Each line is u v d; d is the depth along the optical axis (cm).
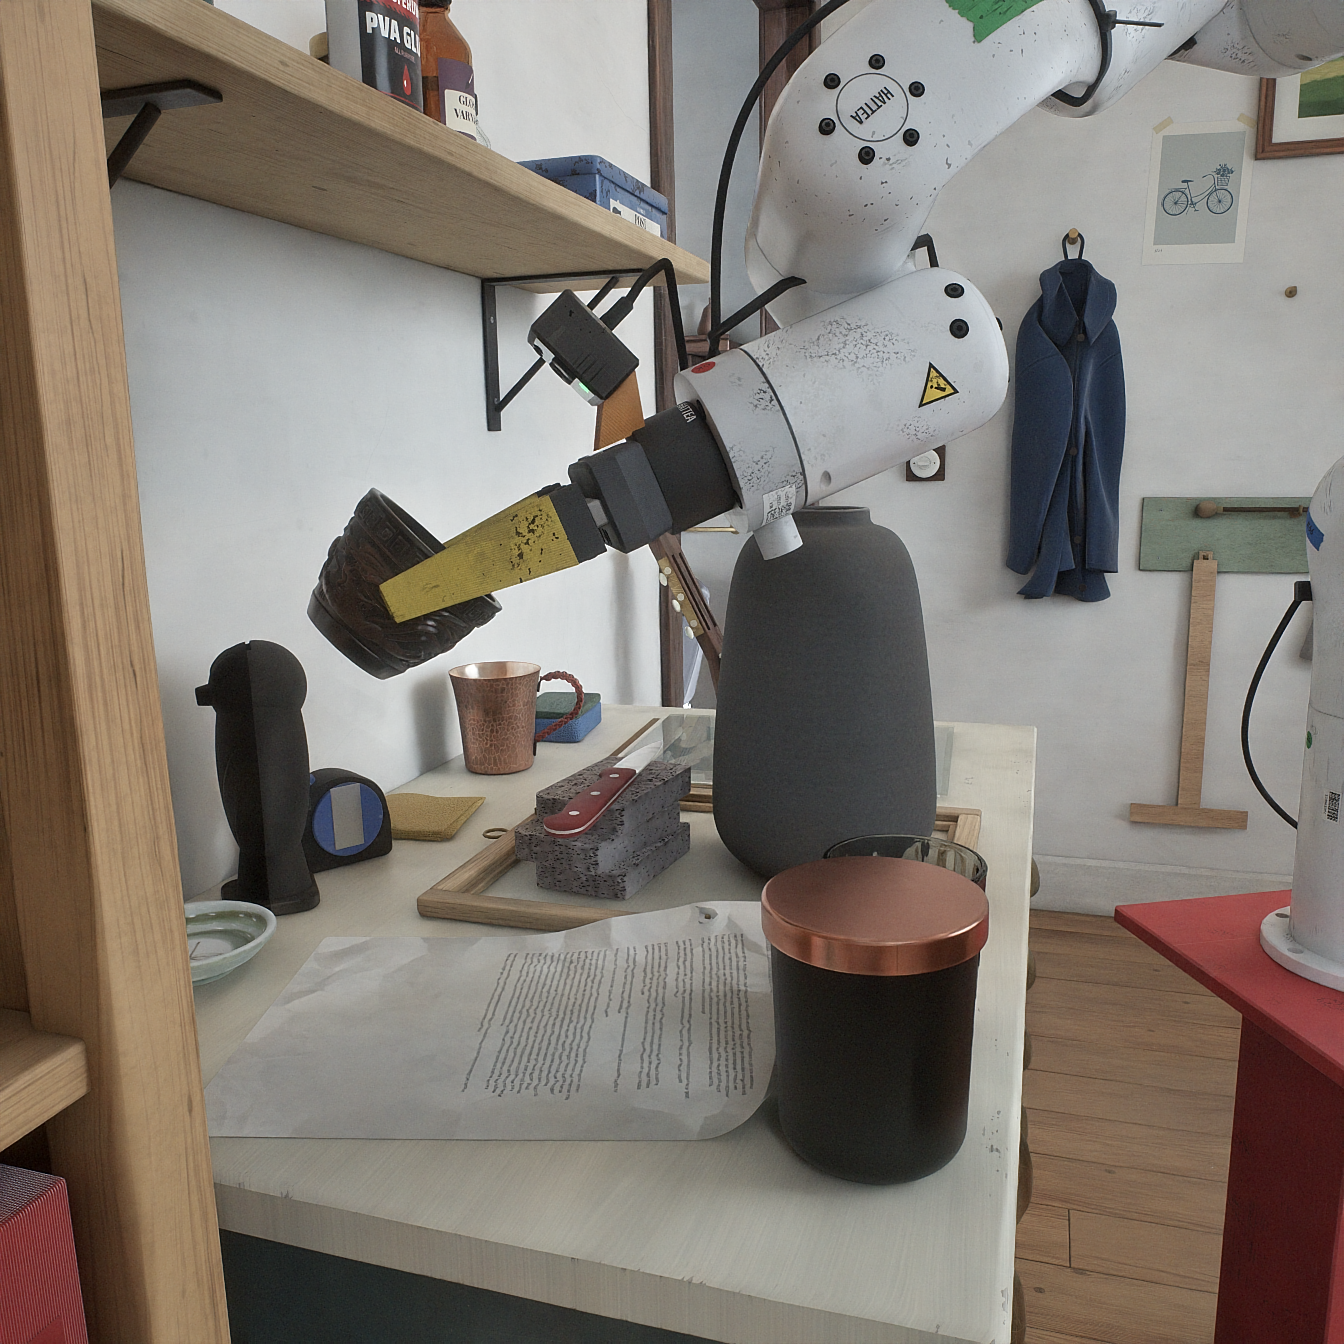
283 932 71.7
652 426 48.6
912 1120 44.6
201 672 78.8
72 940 34.5
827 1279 41.0
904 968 42.7
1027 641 283.5
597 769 84.7
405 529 45.7
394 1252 45.3
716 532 302.4
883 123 43.5
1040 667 283.7
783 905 46.0
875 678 72.2
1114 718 280.6
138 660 34.9
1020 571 270.5
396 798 95.4
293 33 85.3
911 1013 43.5
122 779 34.5
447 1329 47.8
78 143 31.9
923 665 75.3
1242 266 254.5
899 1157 44.9
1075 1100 208.1
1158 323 261.7
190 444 76.9
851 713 72.0
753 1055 56.1
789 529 50.8
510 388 122.2
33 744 33.5
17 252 30.5
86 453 32.7
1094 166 259.7
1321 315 251.6
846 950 42.9
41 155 30.8
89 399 32.7
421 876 80.8
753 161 282.1
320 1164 48.2
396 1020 60.3
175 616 76.2
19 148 30.1
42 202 30.9
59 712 32.9
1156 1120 201.4
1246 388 258.7
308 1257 49.4
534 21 124.0
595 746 115.2
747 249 53.6
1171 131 253.7
